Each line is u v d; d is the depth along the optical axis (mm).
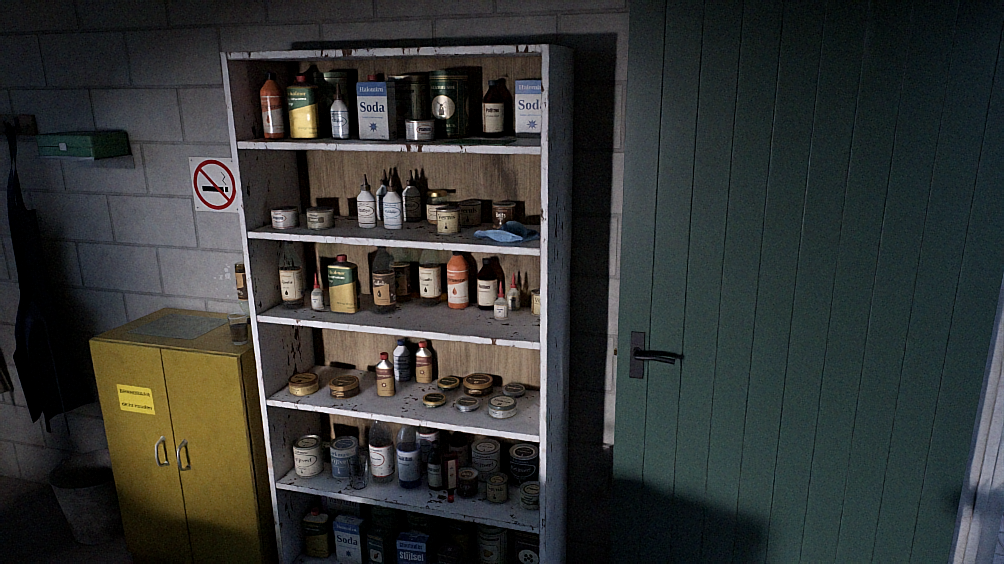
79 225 2901
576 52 2146
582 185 2249
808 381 2043
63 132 2696
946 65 1735
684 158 1983
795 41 1822
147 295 2895
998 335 1900
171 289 2850
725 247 2014
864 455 2050
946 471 1992
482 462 2489
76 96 2731
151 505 2671
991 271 1824
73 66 2696
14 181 2801
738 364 2093
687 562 2321
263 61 2294
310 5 2353
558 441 2338
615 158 2196
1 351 3237
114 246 2876
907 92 1776
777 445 2123
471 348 2512
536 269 2360
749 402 2113
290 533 2648
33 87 2781
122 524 2986
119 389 2556
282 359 2517
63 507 2887
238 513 2550
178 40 2534
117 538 2985
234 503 2542
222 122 2572
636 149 2017
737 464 2177
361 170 2449
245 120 2230
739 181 1955
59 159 2605
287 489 2523
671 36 1909
